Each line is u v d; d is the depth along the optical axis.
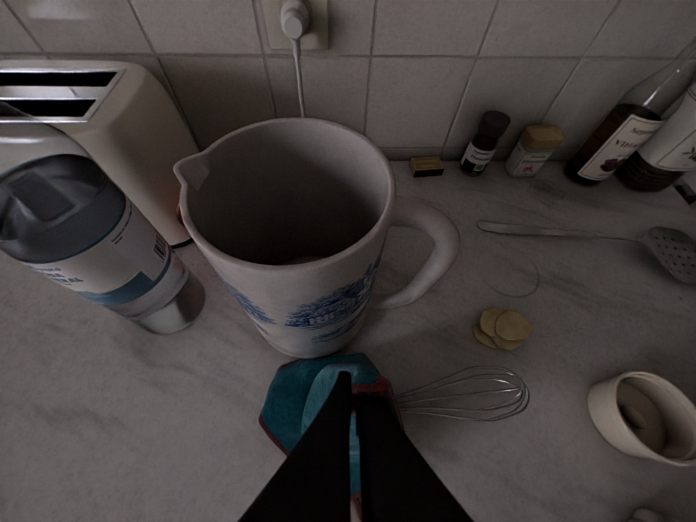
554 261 0.429
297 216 0.340
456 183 0.513
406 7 0.356
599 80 0.433
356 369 0.125
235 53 0.396
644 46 0.395
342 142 0.243
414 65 0.412
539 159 0.489
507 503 0.281
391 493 0.077
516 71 0.420
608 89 0.444
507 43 0.390
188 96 0.445
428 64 0.411
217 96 0.446
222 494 0.282
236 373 0.341
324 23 0.362
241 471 0.292
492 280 0.411
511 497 0.284
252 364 0.347
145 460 0.296
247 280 0.177
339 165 0.265
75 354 0.350
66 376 0.337
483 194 0.499
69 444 0.302
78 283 0.236
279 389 0.314
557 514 0.277
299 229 0.361
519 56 0.405
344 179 0.275
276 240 0.359
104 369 0.342
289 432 0.295
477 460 0.299
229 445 0.303
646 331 0.374
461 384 0.337
